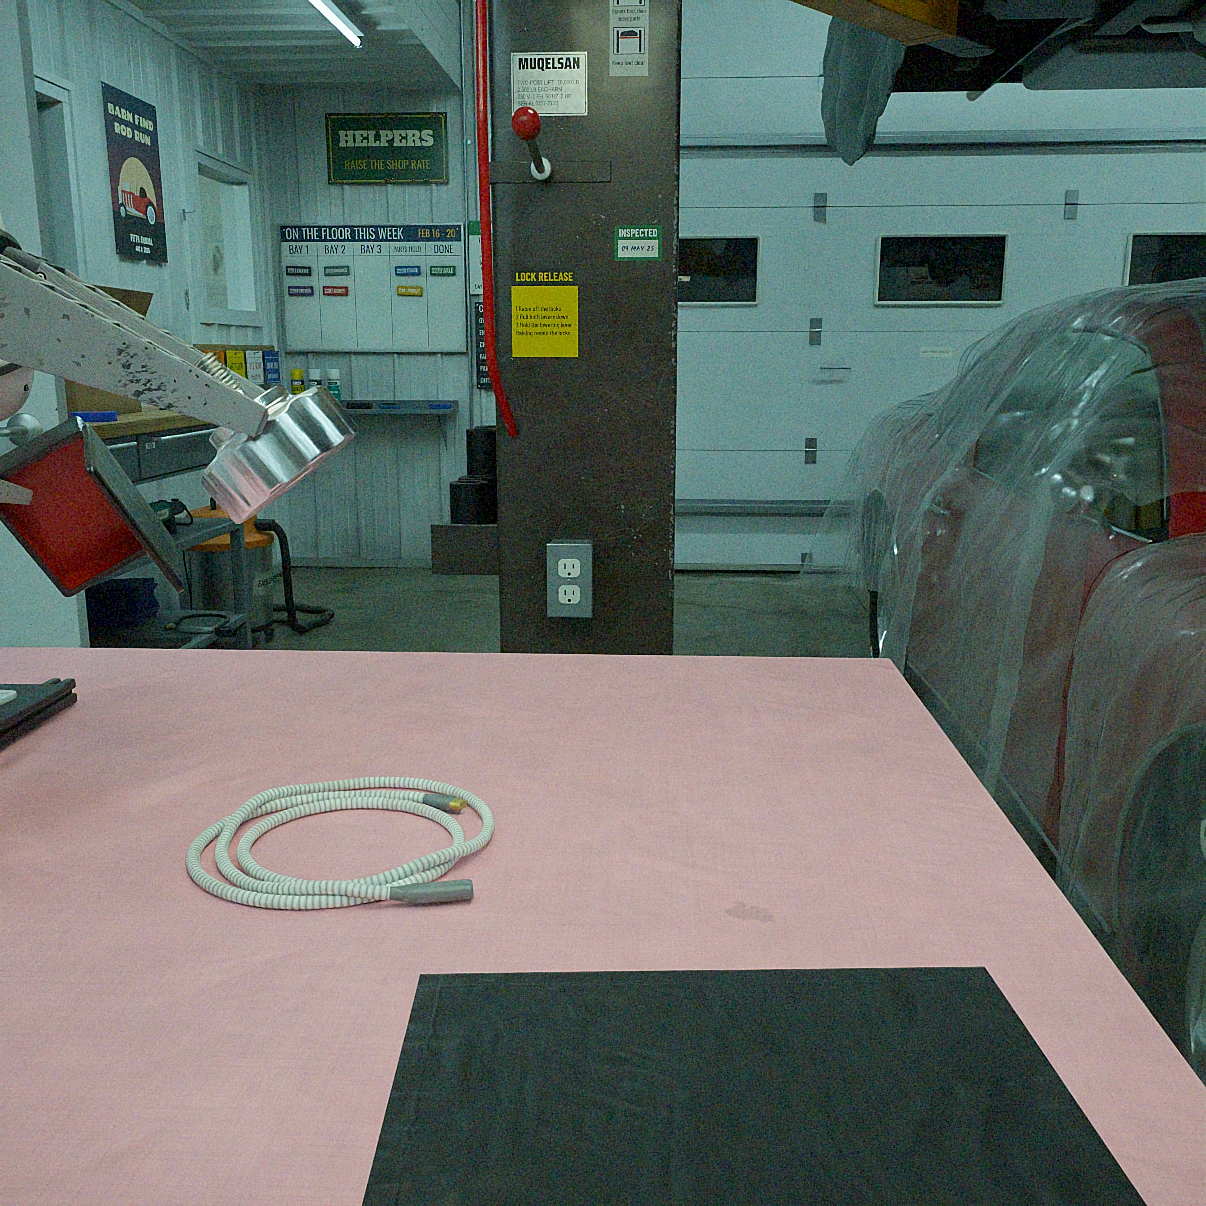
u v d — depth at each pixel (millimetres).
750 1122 431
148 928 578
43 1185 400
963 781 777
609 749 839
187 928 578
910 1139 422
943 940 566
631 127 1690
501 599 1853
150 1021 498
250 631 4167
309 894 599
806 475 6042
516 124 1496
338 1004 510
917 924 582
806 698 963
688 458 6059
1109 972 538
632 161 1700
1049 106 5604
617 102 1684
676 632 4864
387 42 4934
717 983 526
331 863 651
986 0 2605
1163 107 5576
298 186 5953
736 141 5668
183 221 4969
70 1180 403
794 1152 415
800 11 5579
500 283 1747
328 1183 401
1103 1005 510
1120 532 2019
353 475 6260
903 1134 425
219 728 886
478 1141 421
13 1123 433
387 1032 489
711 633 4846
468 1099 444
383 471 6246
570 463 1798
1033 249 5744
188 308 5029
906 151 5683
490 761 814
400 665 1065
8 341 335
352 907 600
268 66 5407
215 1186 400
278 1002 512
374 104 5855
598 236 1725
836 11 2323
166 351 362
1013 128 5633
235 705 944
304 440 379
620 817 716
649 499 1803
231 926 580
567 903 604
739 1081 455
